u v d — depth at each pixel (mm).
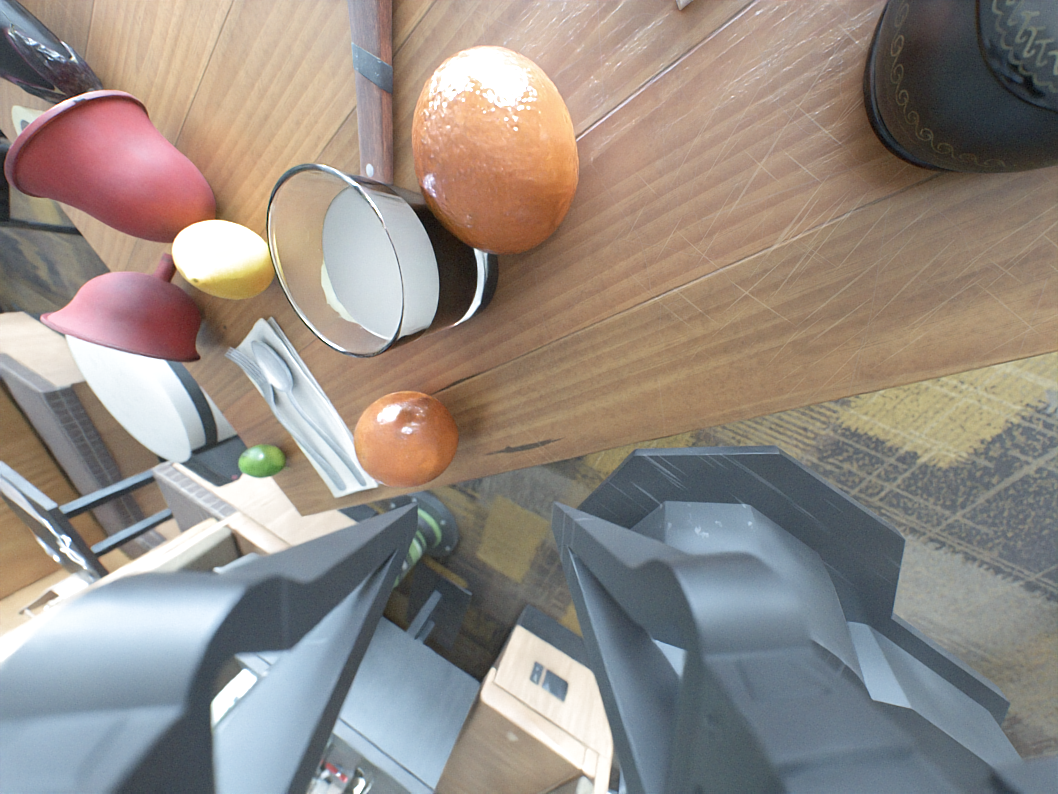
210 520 1512
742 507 202
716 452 199
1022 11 79
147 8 223
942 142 105
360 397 313
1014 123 92
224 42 213
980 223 129
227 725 59
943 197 129
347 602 79
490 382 249
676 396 201
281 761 55
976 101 93
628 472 226
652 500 228
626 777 63
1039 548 776
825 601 165
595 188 171
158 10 221
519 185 124
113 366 600
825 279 153
